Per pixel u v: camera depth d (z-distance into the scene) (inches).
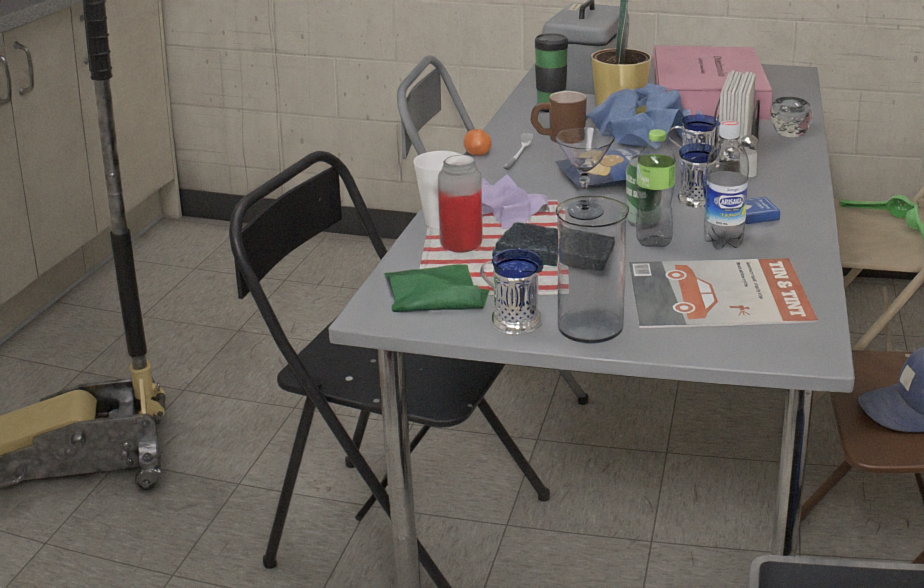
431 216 71.88
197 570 74.97
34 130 105.54
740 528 83.57
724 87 86.88
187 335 108.50
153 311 112.74
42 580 71.32
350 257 128.50
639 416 98.87
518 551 80.13
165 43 132.00
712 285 65.46
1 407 92.34
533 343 58.58
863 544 81.60
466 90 128.38
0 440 81.22
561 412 99.10
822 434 96.46
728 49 108.65
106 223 119.27
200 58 131.85
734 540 82.13
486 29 126.30
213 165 135.16
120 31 121.20
